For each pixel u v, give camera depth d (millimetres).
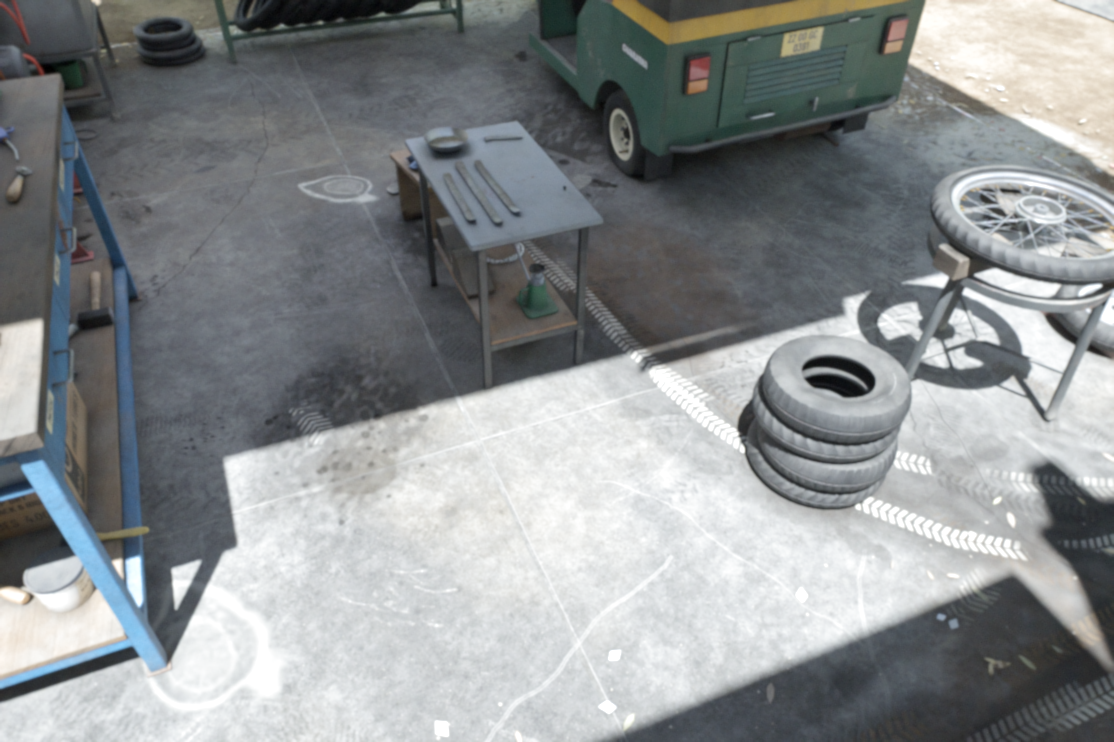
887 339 3001
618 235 3496
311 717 1911
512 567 2232
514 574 2216
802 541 2315
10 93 2463
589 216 2466
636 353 2914
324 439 2576
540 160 2727
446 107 4423
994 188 2602
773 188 3825
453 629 2089
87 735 1869
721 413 2696
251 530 2308
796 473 2314
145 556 2236
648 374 2833
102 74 4081
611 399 2736
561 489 2441
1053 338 3024
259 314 3044
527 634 2082
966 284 2358
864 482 2287
